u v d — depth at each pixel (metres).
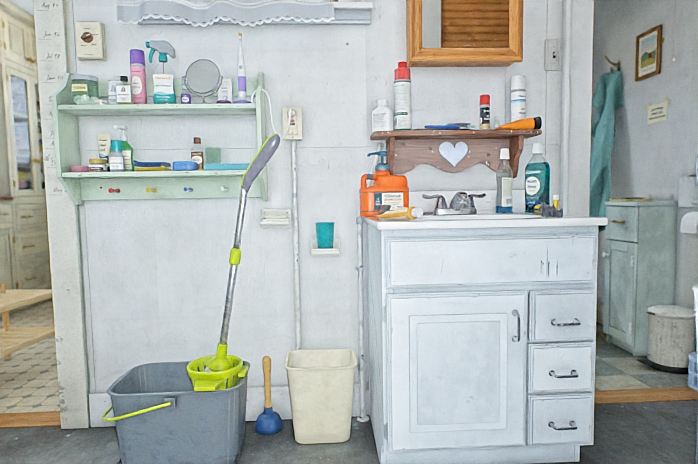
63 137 1.615
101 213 1.744
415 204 1.779
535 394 1.394
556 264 1.356
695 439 1.627
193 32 1.713
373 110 1.720
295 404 1.616
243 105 1.613
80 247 1.750
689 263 2.334
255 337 1.808
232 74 1.731
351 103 1.761
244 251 1.782
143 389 1.674
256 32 1.725
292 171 1.751
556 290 1.363
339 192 1.783
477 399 1.368
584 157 1.801
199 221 1.765
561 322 1.362
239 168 1.642
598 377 2.186
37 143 3.998
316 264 1.799
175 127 1.735
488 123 1.712
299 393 1.606
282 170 1.766
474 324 1.351
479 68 1.775
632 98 2.737
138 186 1.729
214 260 1.778
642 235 2.404
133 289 1.771
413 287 1.349
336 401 1.617
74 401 1.771
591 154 2.919
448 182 1.802
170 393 1.427
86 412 1.777
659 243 2.412
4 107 3.599
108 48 1.703
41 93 1.683
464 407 1.367
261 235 1.780
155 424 1.445
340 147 1.771
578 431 1.396
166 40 1.711
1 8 3.567
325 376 1.601
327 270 1.803
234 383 1.548
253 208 1.771
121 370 1.791
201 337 1.798
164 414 1.442
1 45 3.564
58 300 1.740
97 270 1.759
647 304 2.433
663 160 2.497
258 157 1.463
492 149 1.782
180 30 1.711
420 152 1.769
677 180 2.401
